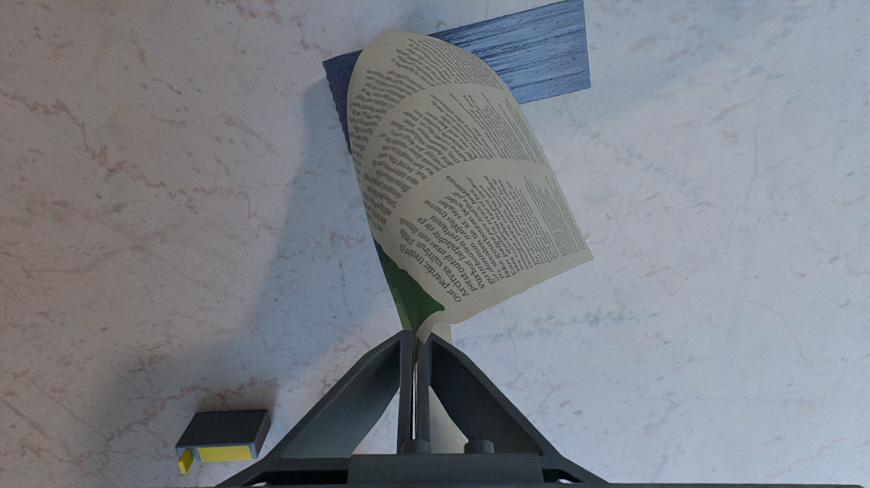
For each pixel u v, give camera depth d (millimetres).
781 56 288
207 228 335
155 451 418
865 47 286
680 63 290
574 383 386
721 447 411
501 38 283
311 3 279
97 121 307
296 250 341
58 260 346
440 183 163
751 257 340
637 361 377
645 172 317
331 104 301
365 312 361
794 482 426
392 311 361
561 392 390
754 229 332
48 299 359
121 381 389
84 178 322
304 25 283
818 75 292
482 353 375
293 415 402
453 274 133
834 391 386
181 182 322
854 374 379
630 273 346
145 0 279
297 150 313
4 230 337
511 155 206
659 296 354
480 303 129
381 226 163
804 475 423
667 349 372
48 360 381
